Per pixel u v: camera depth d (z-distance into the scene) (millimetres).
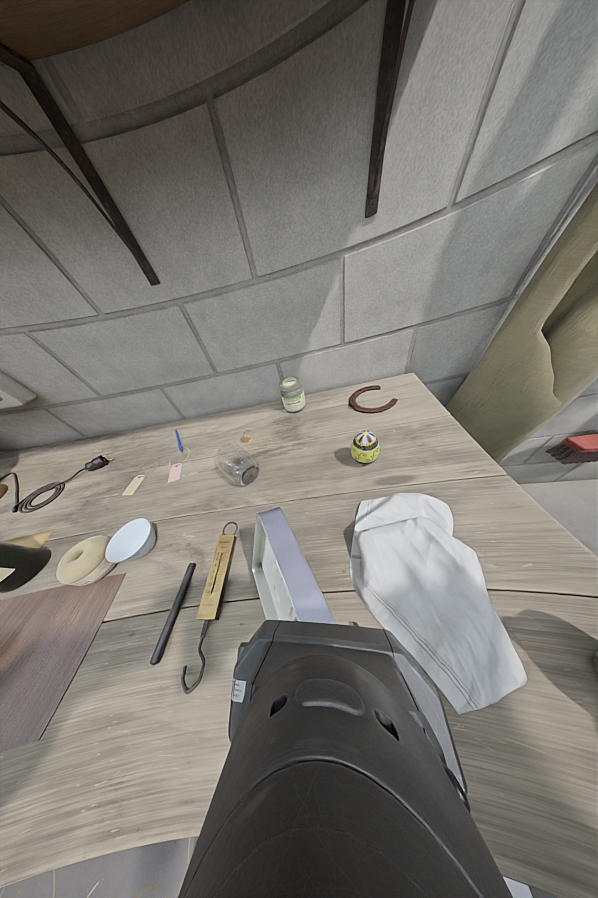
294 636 151
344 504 467
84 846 303
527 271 563
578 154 463
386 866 51
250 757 72
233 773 74
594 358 542
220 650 360
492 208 485
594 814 257
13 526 640
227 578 420
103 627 423
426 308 592
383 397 667
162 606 419
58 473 758
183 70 382
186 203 453
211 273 521
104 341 626
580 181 485
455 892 54
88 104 402
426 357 690
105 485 672
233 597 400
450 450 501
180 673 356
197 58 378
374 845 53
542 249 540
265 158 422
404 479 477
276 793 60
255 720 84
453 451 498
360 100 398
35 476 771
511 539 377
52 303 569
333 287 547
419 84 397
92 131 416
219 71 383
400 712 88
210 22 366
